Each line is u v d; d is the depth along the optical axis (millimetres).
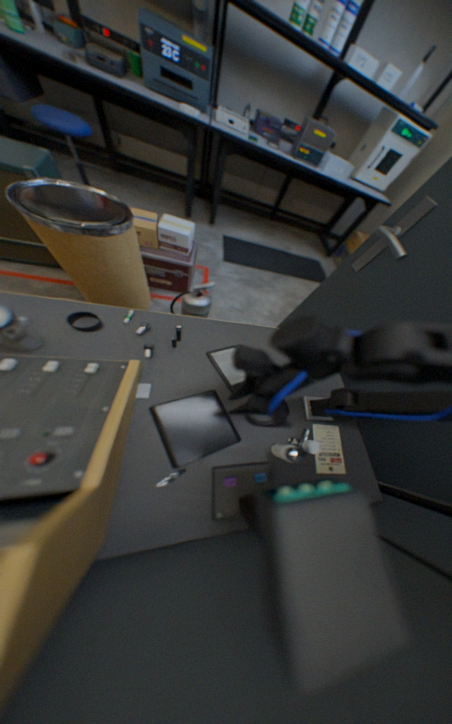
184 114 1294
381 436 522
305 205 2445
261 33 1355
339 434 463
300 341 177
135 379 352
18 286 1149
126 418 317
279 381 247
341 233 2848
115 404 297
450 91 1620
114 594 216
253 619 185
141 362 404
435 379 173
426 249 413
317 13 1153
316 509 150
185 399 379
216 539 311
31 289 1164
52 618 156
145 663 154
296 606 120
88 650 163
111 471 267
